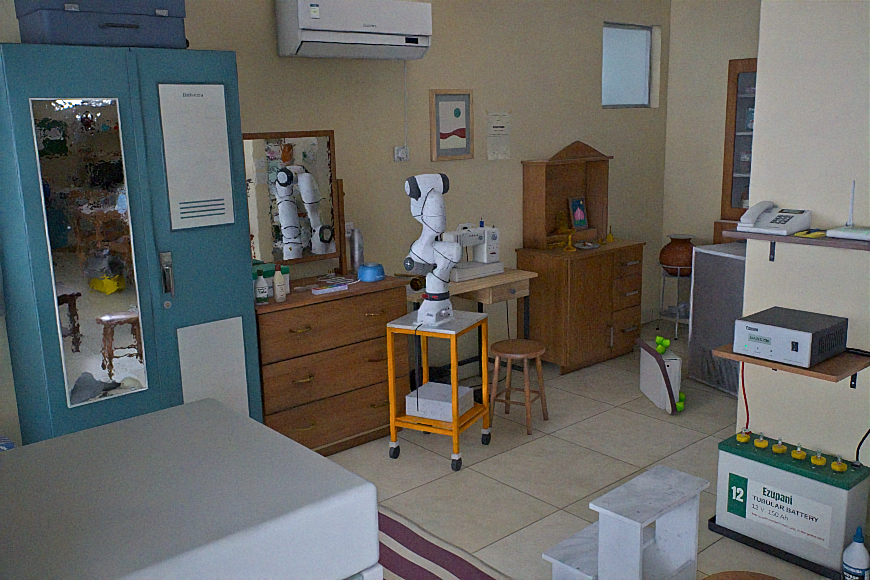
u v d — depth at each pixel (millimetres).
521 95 5316
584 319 5337
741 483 3233
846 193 2979
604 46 5963
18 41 3365
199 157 3411
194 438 1138
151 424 1195
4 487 1003
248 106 4069
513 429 4478
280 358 3855
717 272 4879
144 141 3250
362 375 4192
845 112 2939
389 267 4802
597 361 5595
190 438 1139
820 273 3095
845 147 2957
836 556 2989
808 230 3052
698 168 6260
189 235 3433
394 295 4255
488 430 4251
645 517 2462
